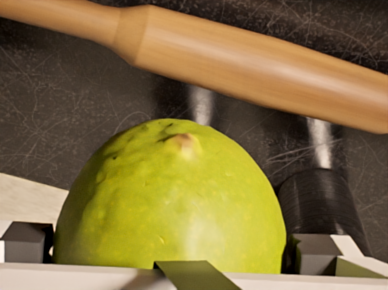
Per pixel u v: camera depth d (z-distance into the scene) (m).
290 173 0.498
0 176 0.502
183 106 0.455
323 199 0.467
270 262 0.155
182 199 0.143
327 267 0.155
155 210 0.142
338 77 0.398
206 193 0.146
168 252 0.140
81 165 0.494
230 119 0.462
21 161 0.492
